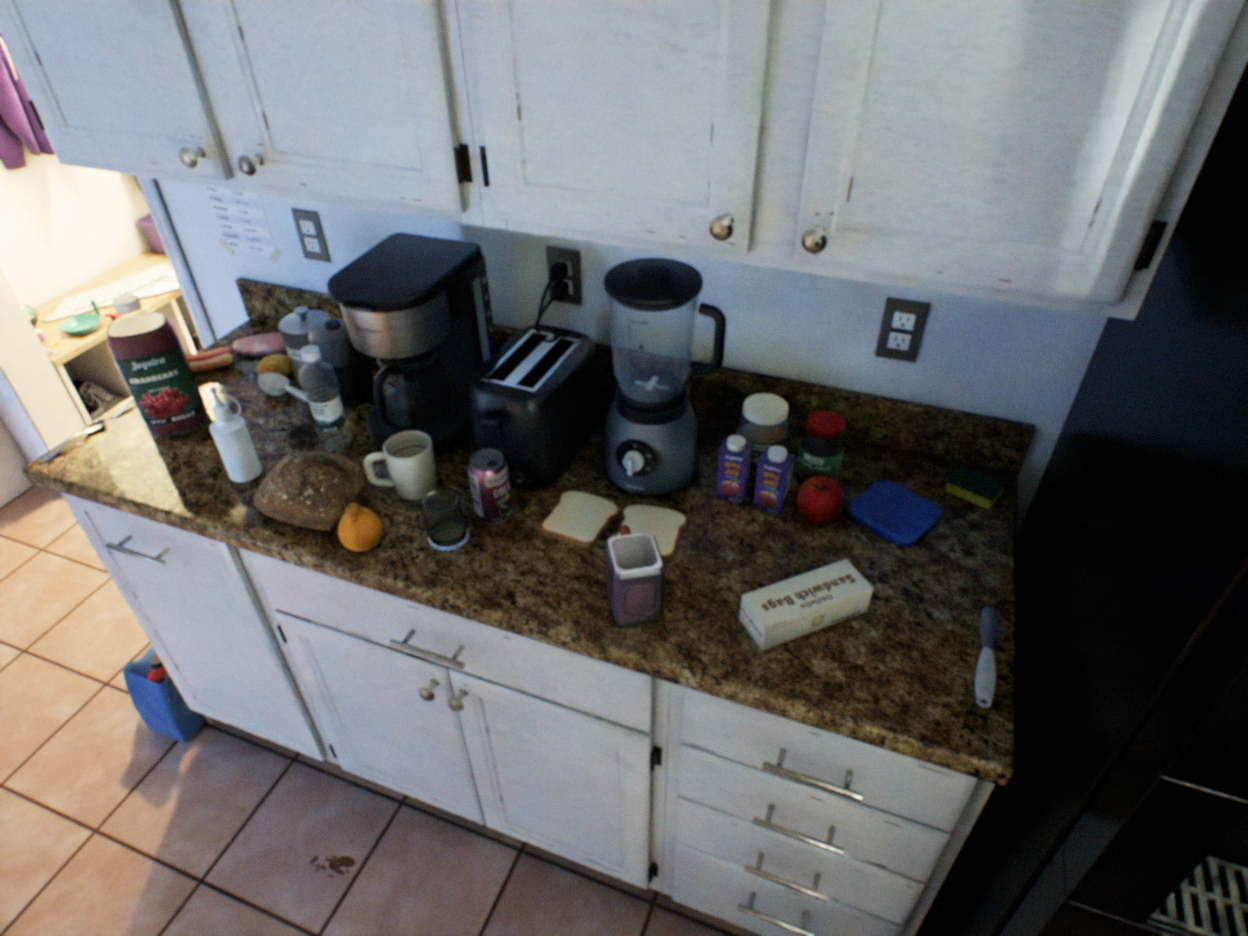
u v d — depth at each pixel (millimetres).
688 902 1601
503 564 1280
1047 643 1120
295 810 1924
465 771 1622
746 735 1188
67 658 2291
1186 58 760
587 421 1482
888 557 1275
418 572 1270
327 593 1398
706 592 1225
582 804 1535
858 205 961
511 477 1388
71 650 2313
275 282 1857
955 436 1426
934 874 1256
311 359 1408
